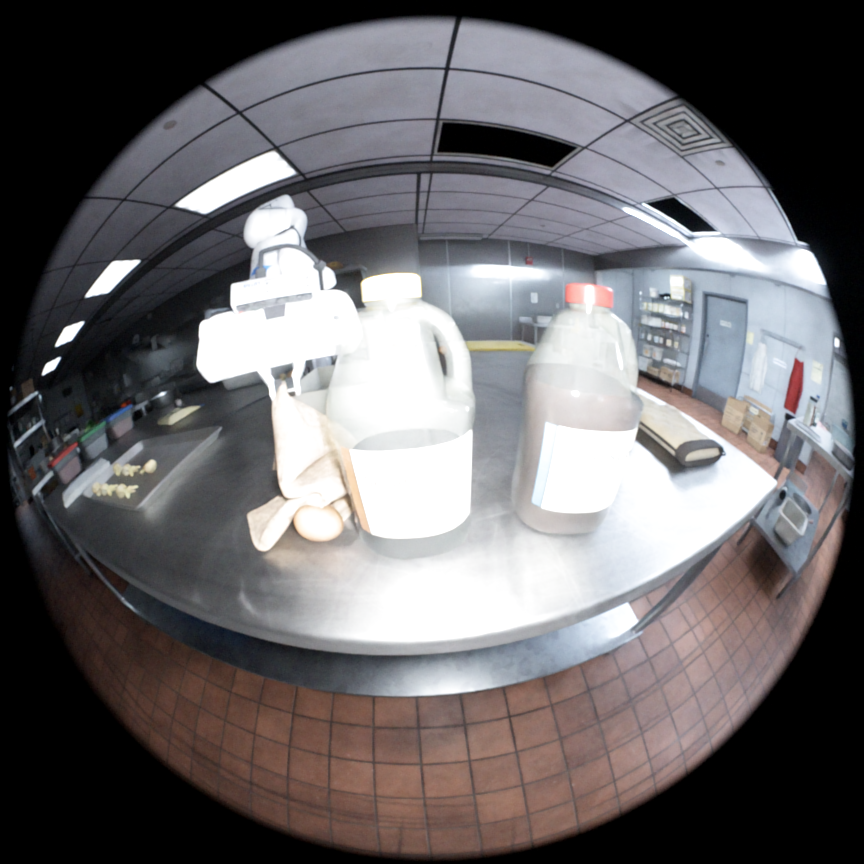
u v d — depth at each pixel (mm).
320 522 230
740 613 421
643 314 4280
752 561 610
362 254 3297
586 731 373
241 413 661
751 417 1897
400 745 439
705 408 2870
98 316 1370
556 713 486
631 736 264
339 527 239
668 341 3442
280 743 350
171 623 507
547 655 560
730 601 523
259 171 1053
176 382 3199
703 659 376
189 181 655
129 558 165
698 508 219
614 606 175
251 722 390
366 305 3691
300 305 259
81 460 1534
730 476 250
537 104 546
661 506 242
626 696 439
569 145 947
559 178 1556
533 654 574
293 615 169
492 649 614
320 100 469
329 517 236
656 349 3852
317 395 519
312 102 465
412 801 212
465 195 2133
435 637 160
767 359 1402
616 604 173
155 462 374
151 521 240
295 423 241
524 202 2176
